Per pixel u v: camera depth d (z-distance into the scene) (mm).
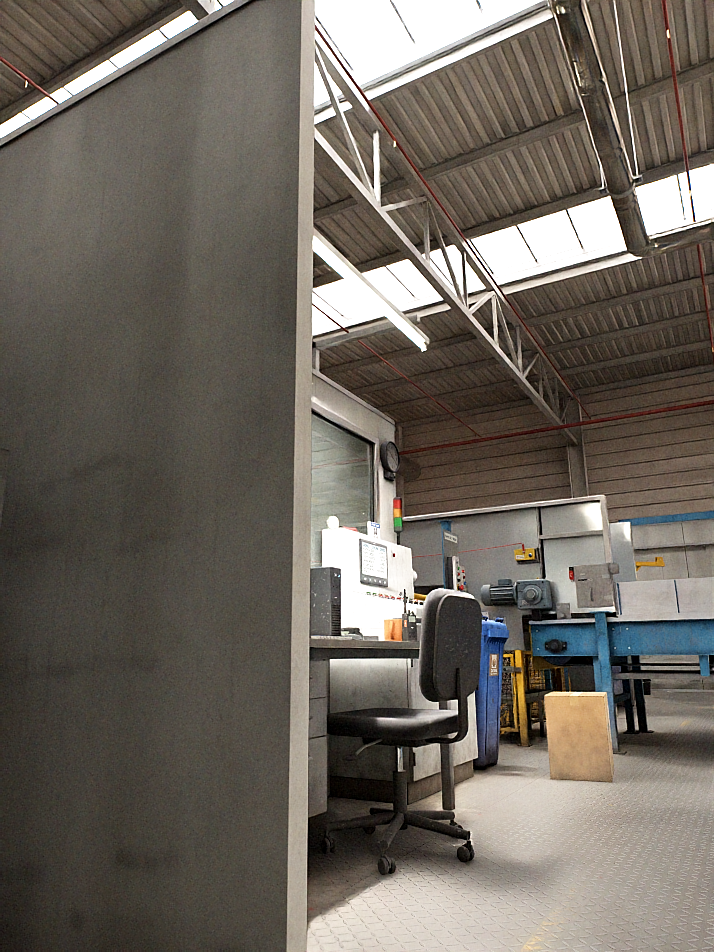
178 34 1828
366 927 1781
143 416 1567
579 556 5450
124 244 1748
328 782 3378
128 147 1835
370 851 2474
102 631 1480
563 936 1714
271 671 1243
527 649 6728
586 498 5467
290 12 1625
